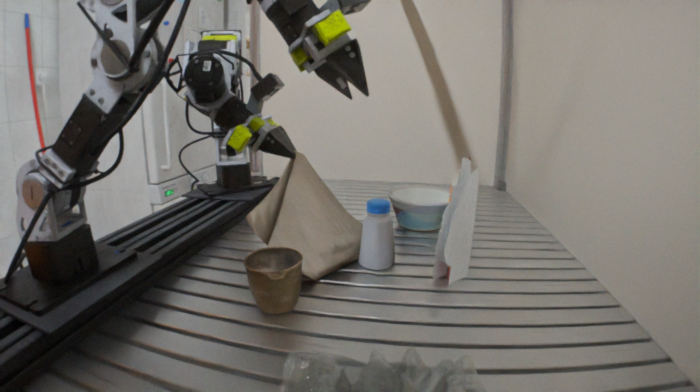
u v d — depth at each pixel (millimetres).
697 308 248
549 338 343
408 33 1017
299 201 497
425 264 550
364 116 1104
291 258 444
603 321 361
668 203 314
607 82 451
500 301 430
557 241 627
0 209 1005
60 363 263
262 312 407
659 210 331
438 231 702
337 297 451
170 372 287
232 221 694
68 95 1244
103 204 1348
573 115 578
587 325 365
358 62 330
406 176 1132
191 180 1498
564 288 449
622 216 412
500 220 758
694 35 255
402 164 1124
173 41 283
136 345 326
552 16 643
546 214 701
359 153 1137
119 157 370
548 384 275
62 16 1155
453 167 1100
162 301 409
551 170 684
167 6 219
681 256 284
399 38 1026
